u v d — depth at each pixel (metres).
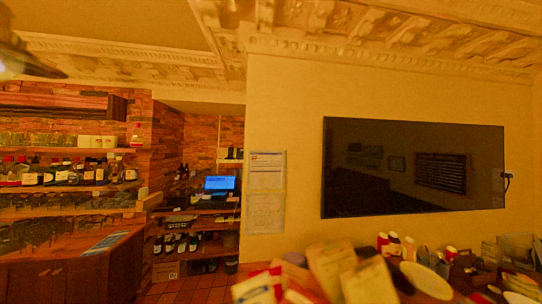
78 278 0.927
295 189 0.773
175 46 0.996
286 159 0.769
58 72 0.633
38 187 0.964
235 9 0.591
